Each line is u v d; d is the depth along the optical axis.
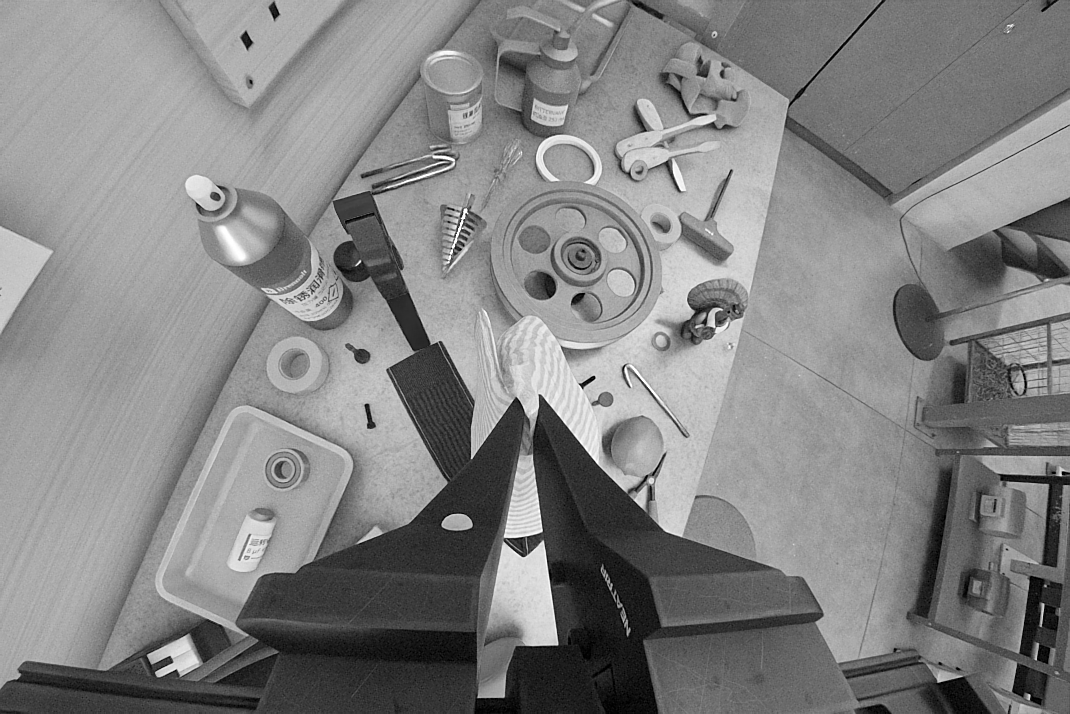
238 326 0.338
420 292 0.388
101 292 0.201
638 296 0.356
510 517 0.148
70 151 0.156
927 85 1.246
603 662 0.051
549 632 0.367
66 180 0.160
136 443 0.268
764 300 1.514
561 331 0.332
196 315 0.283
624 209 0.363
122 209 0.193
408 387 0.369
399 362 0.371
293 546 0.330
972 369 1.613
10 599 0.199
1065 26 0.896
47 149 0.146
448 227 0.360
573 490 0.070
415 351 0.379
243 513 0.324
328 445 0.324
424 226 0.398
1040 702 1.424
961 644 1.526
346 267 0.348
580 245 0.355
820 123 1.597
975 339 1.642
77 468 0.224
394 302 0.297
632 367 0.415
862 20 1.166
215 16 0.179
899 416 1.603
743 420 1.412
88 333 0.202
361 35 0.311
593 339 0.337
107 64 0.153
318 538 0.312
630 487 0.403
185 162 0.219
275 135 0.280
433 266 0.394
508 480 0.070
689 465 0.420
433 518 0.058
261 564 0.322
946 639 1.508
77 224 0.173
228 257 0.211
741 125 0.516
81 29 0.137
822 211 1.677
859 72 1.328
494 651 0.328
